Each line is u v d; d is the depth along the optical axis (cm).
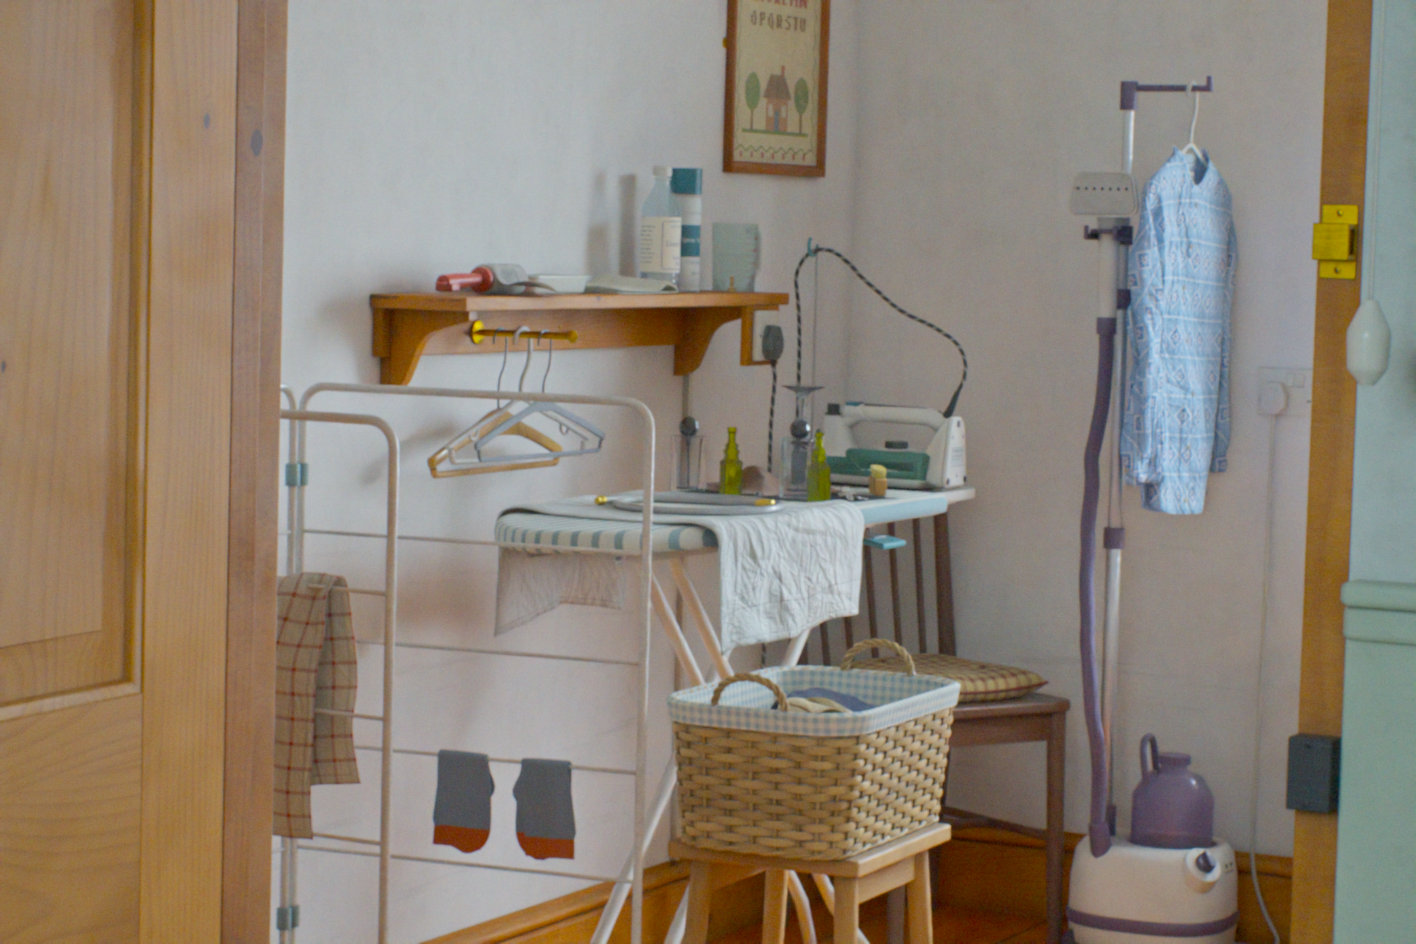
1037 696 625.8
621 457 586.8
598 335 573.2
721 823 470.4
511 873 561.2
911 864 493.0
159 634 234.2
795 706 477.0
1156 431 596.0
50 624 222.8
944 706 491.6
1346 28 204.0
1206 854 603.3
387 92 514.4
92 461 226.2
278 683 412.6
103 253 226.0
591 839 585.0
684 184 582.2
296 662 411.9
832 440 592.6
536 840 473.2
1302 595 628.9
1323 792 204.8
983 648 658.1
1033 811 655.1
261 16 246.8
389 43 514.1
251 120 246.5
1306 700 207.1
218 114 237.4
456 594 540.6
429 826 537.3
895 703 474.6
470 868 549.3
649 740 602.0
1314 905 207.6
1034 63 647.5
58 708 224.0
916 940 496.1
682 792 474.1
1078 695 649.7
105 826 229.5
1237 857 636.3
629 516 508.3
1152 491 599.6
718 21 610.0
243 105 245.5
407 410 524.5
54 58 219.8
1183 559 639.0
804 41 640.3
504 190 546.7
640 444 592.7
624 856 596.1
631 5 580.9
